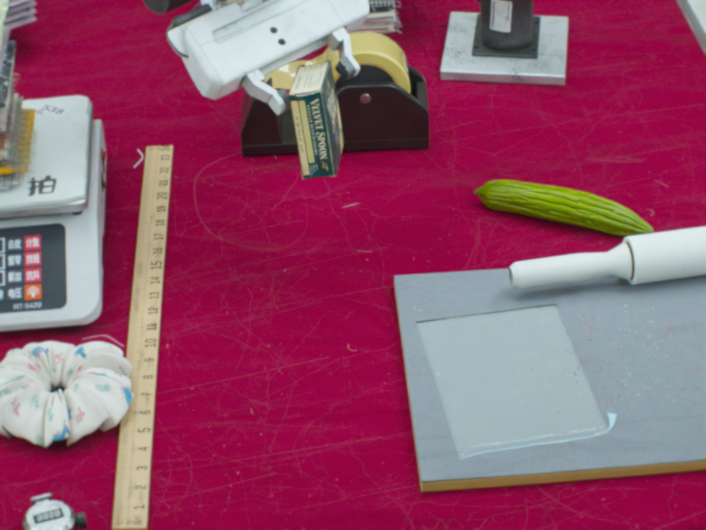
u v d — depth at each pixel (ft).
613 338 5.532
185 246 6.065
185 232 6.132
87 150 6.031
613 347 5.497
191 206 6.259
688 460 5.070
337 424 5.311
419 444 5.162
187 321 5.730
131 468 5.147
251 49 5.653
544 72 6.856
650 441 5.141
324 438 5.262
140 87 6.937
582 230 6.083
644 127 6.609
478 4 7.417
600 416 5.235
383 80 6.378
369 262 5.965
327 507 5.024
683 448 5.111
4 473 5.158
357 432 5.280
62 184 5.839
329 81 5.726
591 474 5.070
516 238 6.055
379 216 6.180
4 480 5.133
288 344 5.624
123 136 6.648
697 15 7.337
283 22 5.734
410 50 7.113
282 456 5.202
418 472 5.132
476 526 4.946
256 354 5.587
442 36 7.200
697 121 6.637
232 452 5.220
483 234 6.078
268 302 5.801
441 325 5.607
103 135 6.399
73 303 5.671
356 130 6.445
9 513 5.020
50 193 5.798
